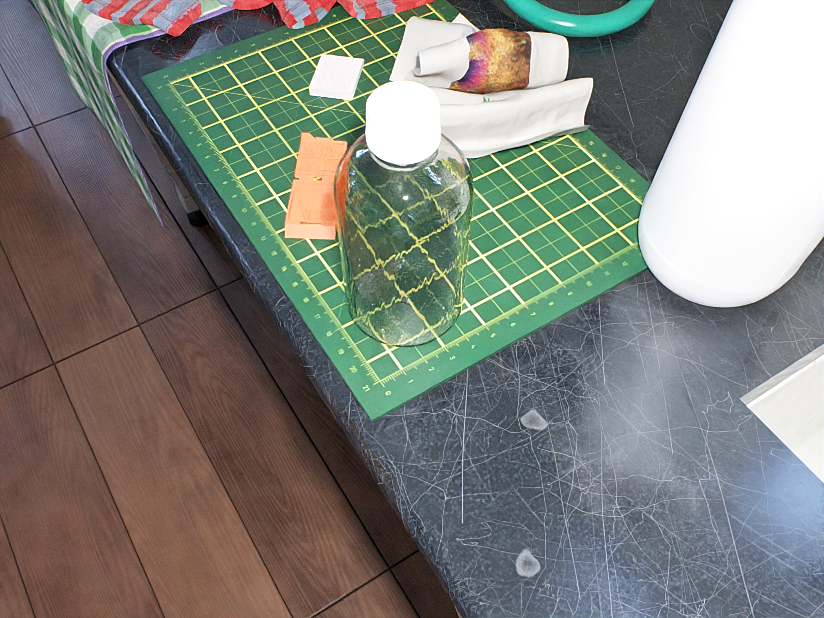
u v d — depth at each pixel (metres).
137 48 0.546
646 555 0.345
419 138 0.307
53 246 1.493
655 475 0.367
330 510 1.198
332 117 0.503
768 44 0.295
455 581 0.341
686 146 0.361
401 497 0.362
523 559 0.344
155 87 0.519
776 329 0.414
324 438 1.267
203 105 0.509
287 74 0.527
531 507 0.357
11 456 1.246
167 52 0.544
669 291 0.428
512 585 0.337
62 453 1.250
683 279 0.403
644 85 0.527
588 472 0.367
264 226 0.450
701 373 0.399
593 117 0.509
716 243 0.373
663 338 0.411
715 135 0.338
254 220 0.453
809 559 0.345
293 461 1.244
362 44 0.546
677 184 0.374
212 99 0.512
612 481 0.365
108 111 0.629
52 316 1.400
